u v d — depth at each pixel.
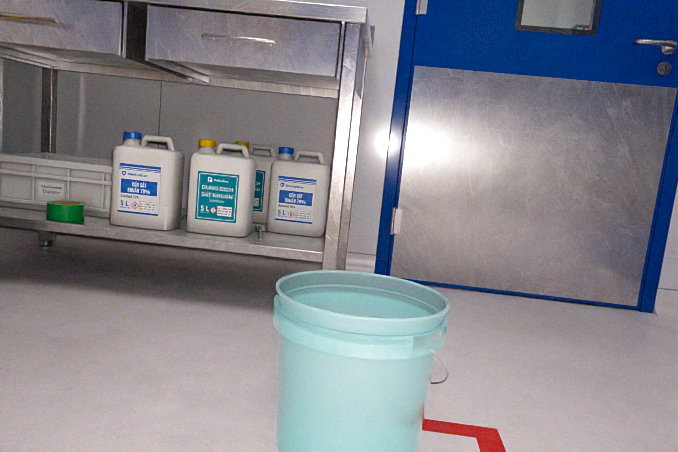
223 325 1.612
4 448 0.936
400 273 2.332
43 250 2.275
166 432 1.026
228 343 1.480
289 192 1.882
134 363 1.302
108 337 1.441
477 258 2.299
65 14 1.610
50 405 1.083
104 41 1.612
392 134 2.259
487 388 1.365
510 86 2.200
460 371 1.453
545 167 2.231
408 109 2.243
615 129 2.192
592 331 1.933
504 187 2.253
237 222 1.749
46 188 1.855
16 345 1.341
